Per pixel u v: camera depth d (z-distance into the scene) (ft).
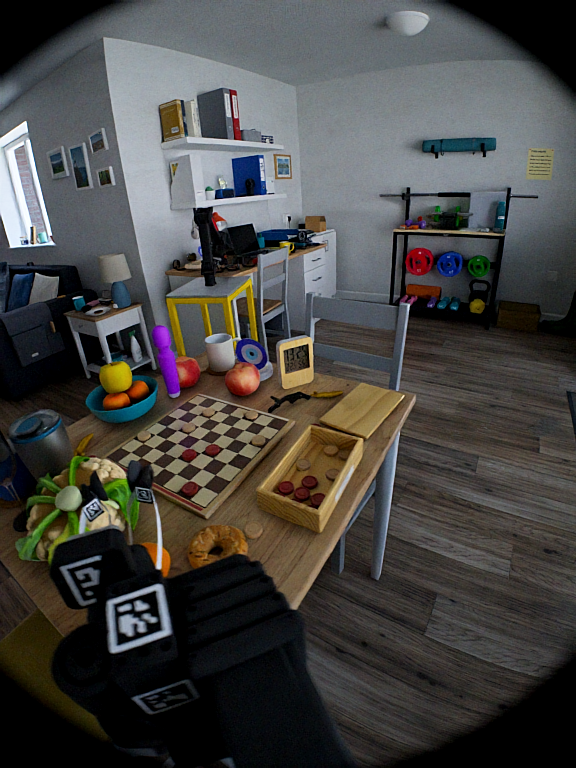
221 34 6.770
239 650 0.500
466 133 9.453
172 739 0.543
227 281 7.013
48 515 1.540
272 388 3.126
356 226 12.486
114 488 1.626
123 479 1.667
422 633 3.336
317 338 10.476
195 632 0.532
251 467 2.201
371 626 3.463
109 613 0.556
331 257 12.846
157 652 0.500
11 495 2.017
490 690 2.733
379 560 3.731
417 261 11.101
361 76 10.192
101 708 0.517
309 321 4.473
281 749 0.392
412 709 2.722
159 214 8.203
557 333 9.572
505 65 8.048
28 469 1.896
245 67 9.083
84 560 0.753
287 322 9.131
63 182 8.481
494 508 4.637
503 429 6.117
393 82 9.818
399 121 10.257
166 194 8.232
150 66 6.983
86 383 8.912
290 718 0.429
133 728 0.585
